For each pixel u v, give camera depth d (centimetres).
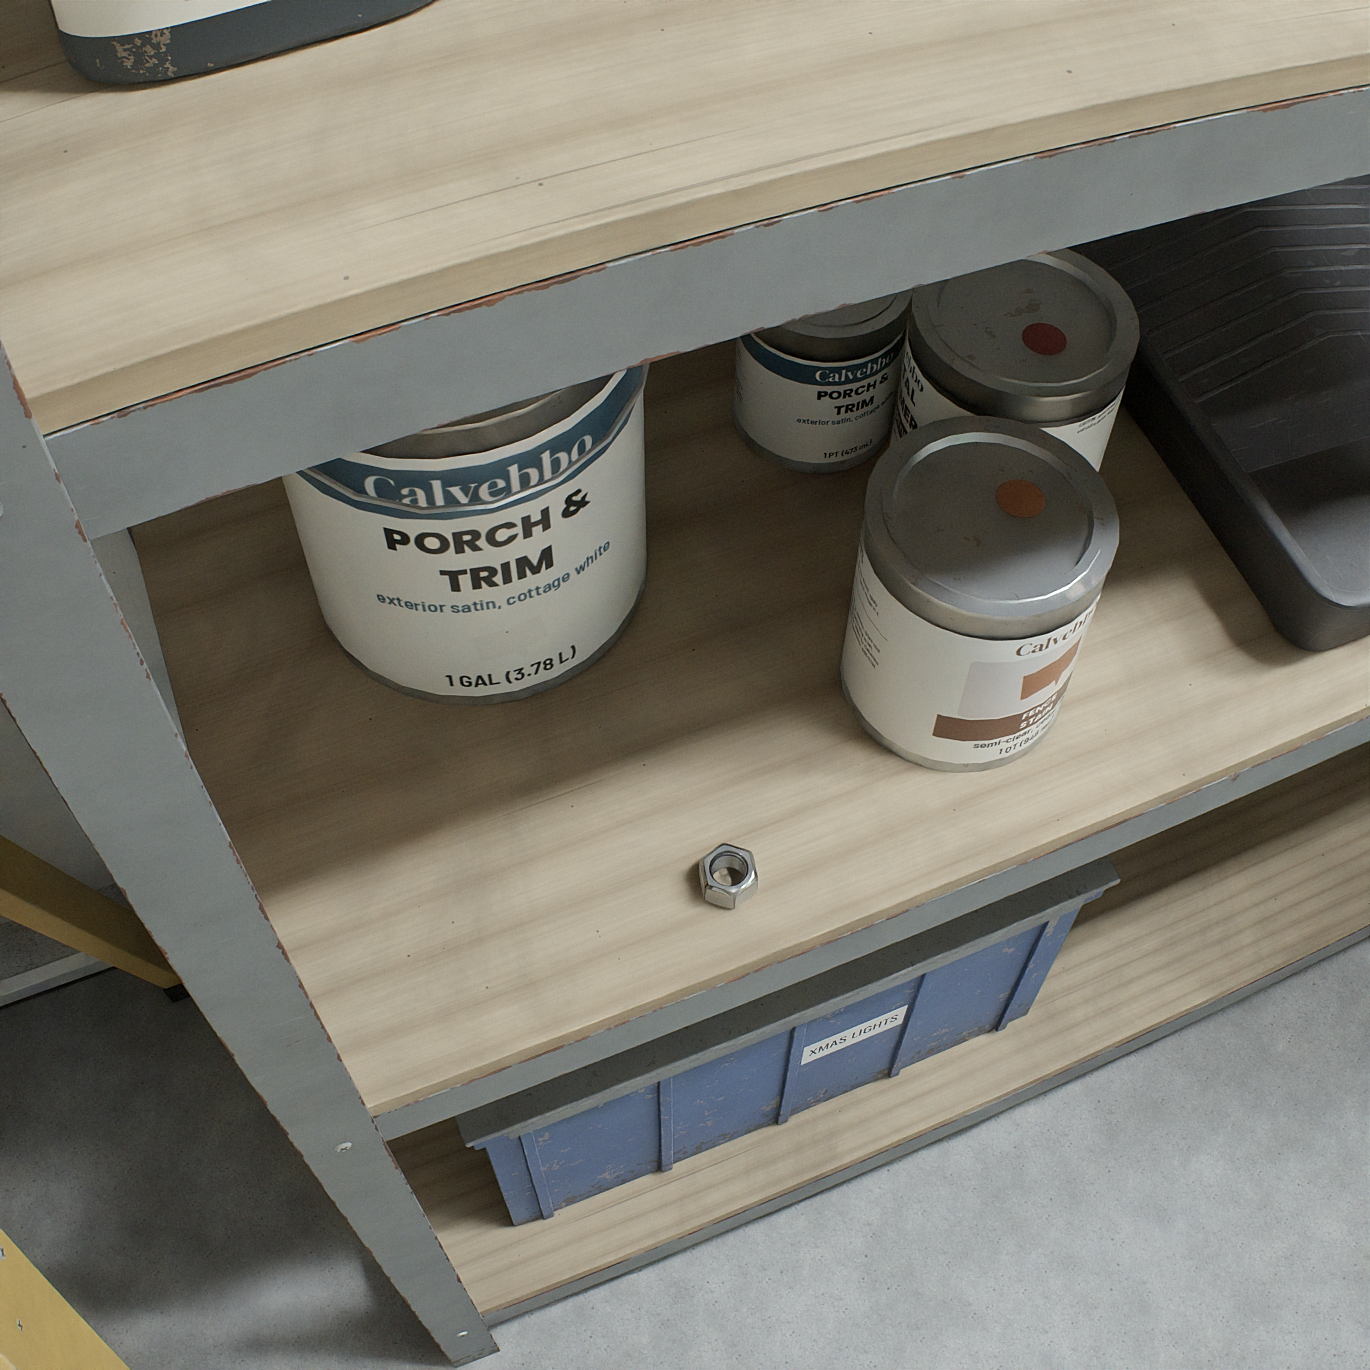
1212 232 88.0
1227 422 82.2
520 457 61.7
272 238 31.8
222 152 33.4
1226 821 119.7
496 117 34.0
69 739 37.4
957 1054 109.4
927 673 67.7
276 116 34.1
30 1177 114.5
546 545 66.9
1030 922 90.9
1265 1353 109.1
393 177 32.8
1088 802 72.7
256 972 50.4
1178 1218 114.8
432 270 31.3
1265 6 37.6
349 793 72.2
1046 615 63.5
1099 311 73.3
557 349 34.5
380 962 67.8
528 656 72.7
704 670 76.2
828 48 35.7
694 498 82.0
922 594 63.9
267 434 32.9
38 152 33.5
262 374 31.5
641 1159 100.6
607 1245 101.8
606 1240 101.9
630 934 68.7
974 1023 106.6
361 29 36.0
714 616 78.0
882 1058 104.2
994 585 64.3
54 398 29.7
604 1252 101.5
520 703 75.0
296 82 34.8
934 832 71.7
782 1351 109.5
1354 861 117.9
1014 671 66.6
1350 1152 117.5
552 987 67.3
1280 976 116.4
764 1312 111.0
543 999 67.0
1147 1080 120.9
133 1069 119.7
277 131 33.8
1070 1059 109.2
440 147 33.4
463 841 71.0
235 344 30.6
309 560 71.9
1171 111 36.0
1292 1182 116.3
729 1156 105.2
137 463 31.9
